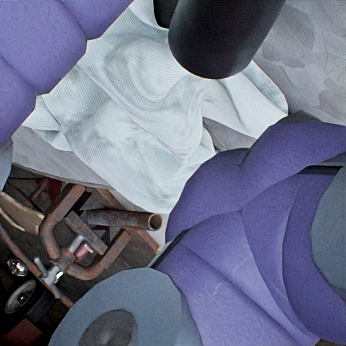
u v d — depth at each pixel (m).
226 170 0.112
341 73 0.492
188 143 0.569
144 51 0.524
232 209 0.106
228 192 0.109
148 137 0.617
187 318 0.101
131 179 0.618
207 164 0.115
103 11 0.084
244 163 0.111
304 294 0.098
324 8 0.457
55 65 0.084
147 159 0.612
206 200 0.110
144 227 1.866
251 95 0.523
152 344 0.100
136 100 0.533
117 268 4.340
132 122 0.605
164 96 0.538
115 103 0.602
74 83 0.641
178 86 0.551
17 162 0.978
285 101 0.546
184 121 0.559
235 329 0.101
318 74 0.507
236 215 0.105
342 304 0.096
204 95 0.576
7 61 0.081
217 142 0.650
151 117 0.548
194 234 0.108
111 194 1.963
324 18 0.463
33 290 5.113
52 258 1.955
